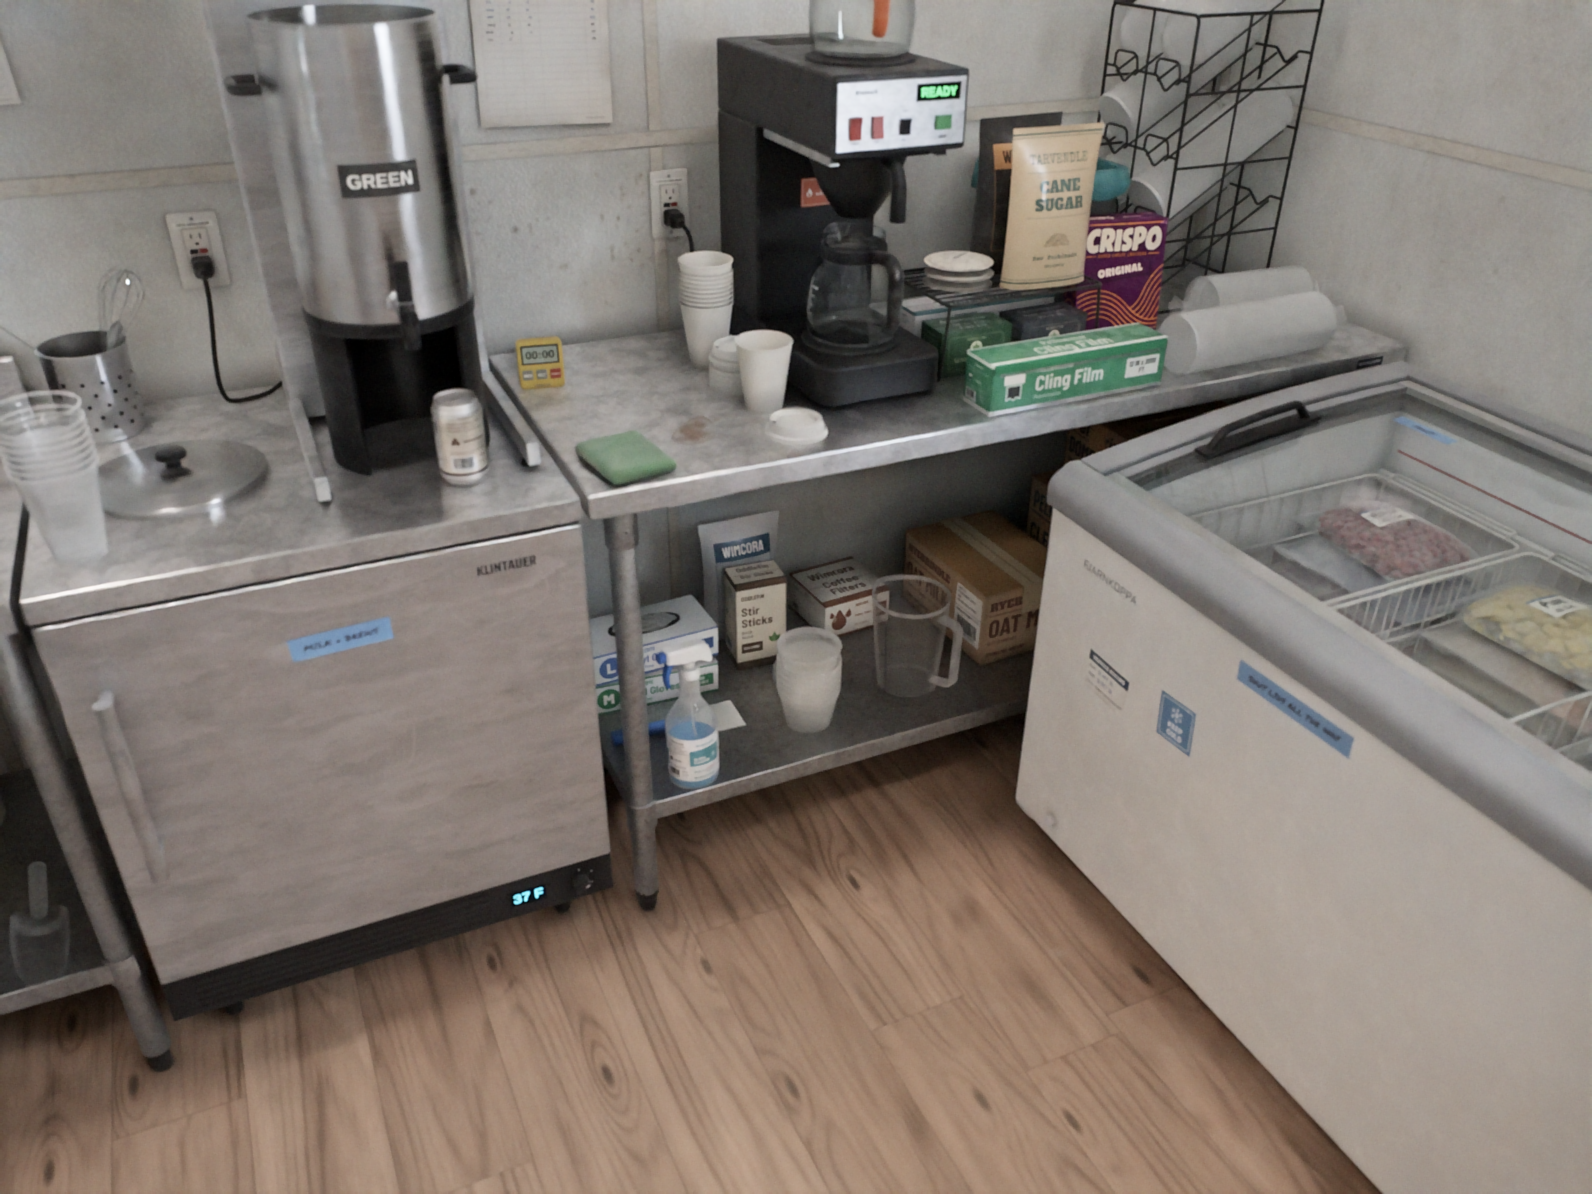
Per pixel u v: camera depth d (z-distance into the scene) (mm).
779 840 2342
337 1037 1945
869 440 1860
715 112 2141
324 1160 1763
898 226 2396
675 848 2320
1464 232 2126
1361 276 2337
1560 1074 1353
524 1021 1975
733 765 2151
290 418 1907
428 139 1554
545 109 2013
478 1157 1770
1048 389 1963
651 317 2270
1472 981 1435
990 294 2199
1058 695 2108
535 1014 1987
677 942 2121
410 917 1918
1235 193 2578
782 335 1938
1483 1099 1457
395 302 1590
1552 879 1310
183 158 1838
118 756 1517
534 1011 1992
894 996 2026
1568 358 2006
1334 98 2308
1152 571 1798
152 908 1706
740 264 2107
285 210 1589
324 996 2014
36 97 1728
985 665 2423
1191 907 1894
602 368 2104
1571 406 2019
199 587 1522
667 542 2515
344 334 1625
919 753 2572
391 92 1495
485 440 1705
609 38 2010
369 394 1859
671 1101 1852
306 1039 1941
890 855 2310
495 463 1776
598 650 2205
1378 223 2278
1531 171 1994
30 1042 1930
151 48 1757
